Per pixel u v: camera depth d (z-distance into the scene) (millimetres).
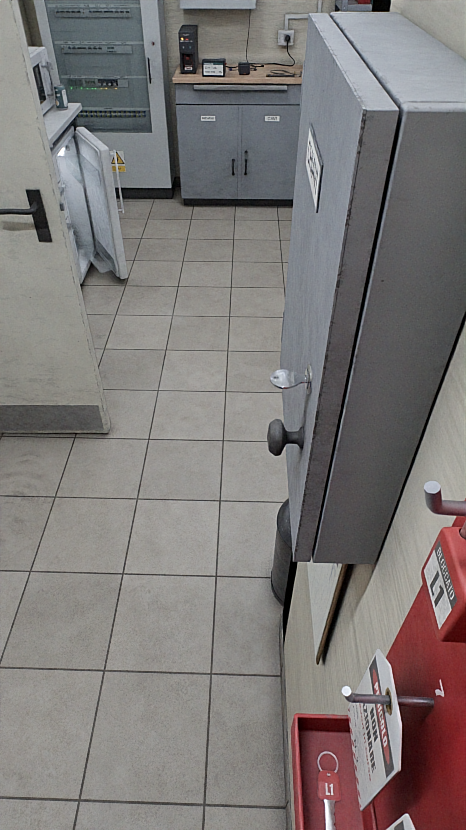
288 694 1437
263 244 3706
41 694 1581
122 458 2261
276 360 2751
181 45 3499
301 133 548
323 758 549
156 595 1809
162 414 2458
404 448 425
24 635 1710
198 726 1518
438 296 329
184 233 3835
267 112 3684
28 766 1448
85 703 1563
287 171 3953
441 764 332
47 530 1999
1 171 1581
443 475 374
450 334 348
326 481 470
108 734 1504
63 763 1453
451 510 201
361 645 609
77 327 1967
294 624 1322
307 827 508
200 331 2942
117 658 1657
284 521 1578
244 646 1683
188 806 1383
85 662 1648
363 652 599
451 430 361
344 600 711
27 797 1397
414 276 320
